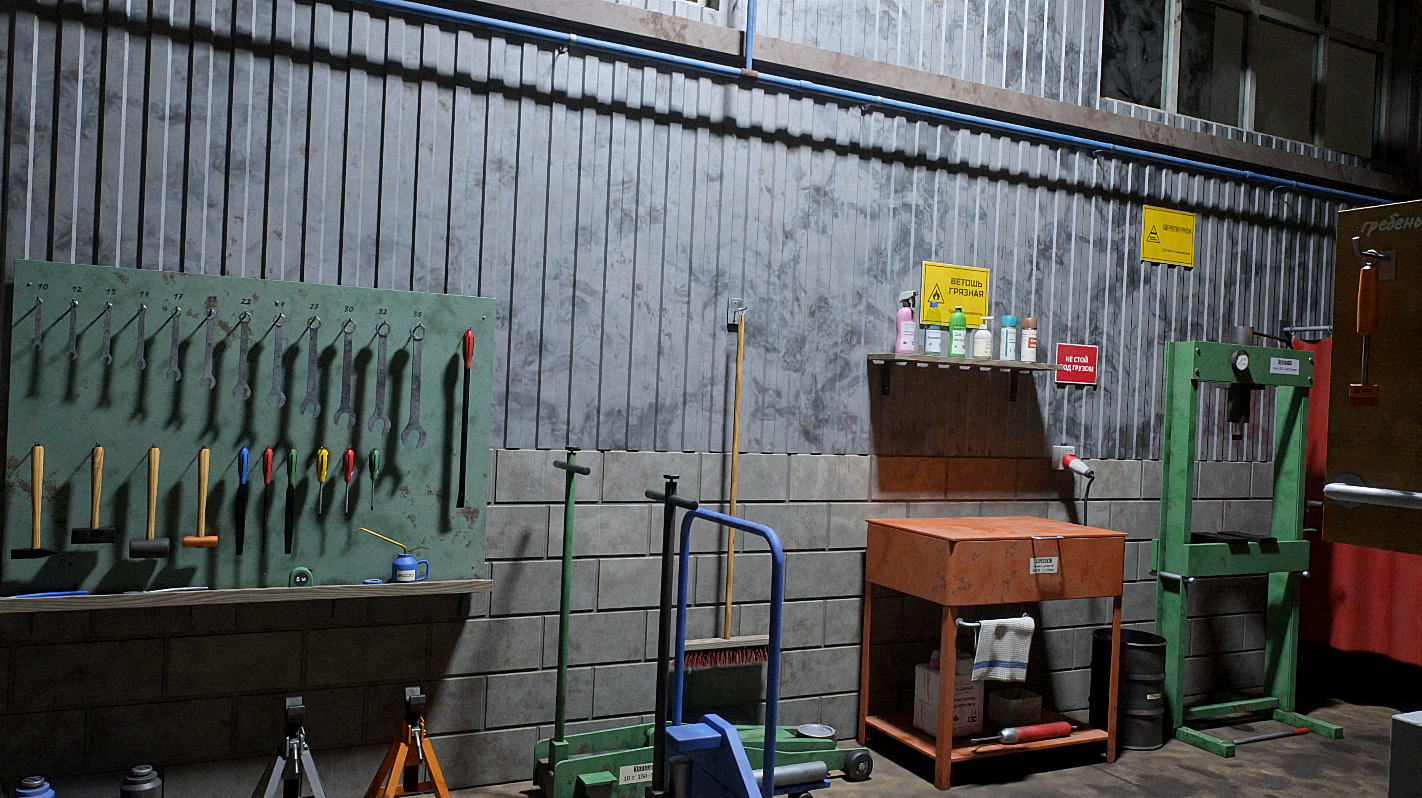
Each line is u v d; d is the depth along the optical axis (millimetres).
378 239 3471
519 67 3674
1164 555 4675
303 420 3339
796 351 4197
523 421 3711
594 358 3824
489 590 3499
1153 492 5122
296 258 3365
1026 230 4729
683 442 3985
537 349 3728
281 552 3319
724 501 4073
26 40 3020
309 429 3348
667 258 3936
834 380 4290
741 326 4002
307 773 3159
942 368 4536
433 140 3541
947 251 4533
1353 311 1547
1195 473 5252
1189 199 5196
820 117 4230
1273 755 4404
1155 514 5131
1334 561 5182
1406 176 5973
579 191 3777
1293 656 4899
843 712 4340
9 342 3019
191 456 3199
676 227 3949
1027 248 4734
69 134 3073
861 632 4371
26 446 3008
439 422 3530
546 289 3729
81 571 3077
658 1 3895
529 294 3710
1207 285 5261
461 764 3634
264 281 3278
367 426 3382
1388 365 1498
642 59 3879
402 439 3422
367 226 3460
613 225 3836
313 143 3372
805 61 4114
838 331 4292
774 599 2781
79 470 3068
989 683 4687
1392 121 6042
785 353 4183
